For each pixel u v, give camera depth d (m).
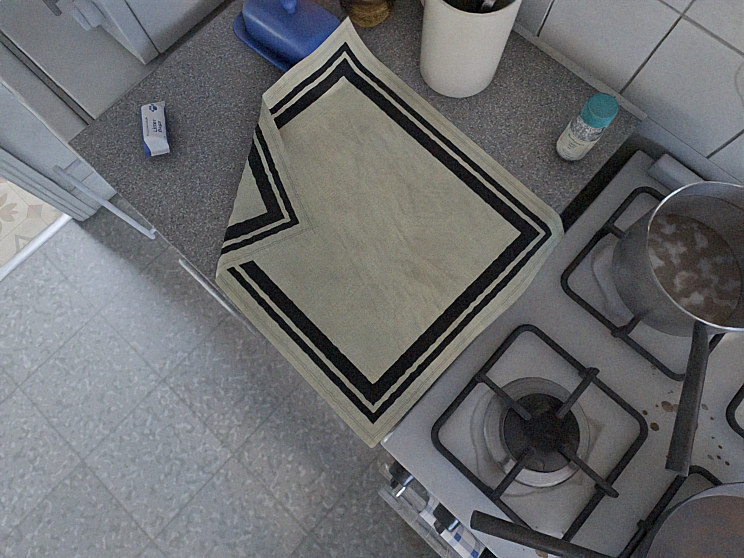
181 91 0.698
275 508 1.393
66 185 1.484
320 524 1.381
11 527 1.392
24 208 1.646
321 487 1.405
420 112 0.682
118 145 0.678
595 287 0.667
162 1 0.707
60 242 1.612
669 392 0.629
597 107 0.564
